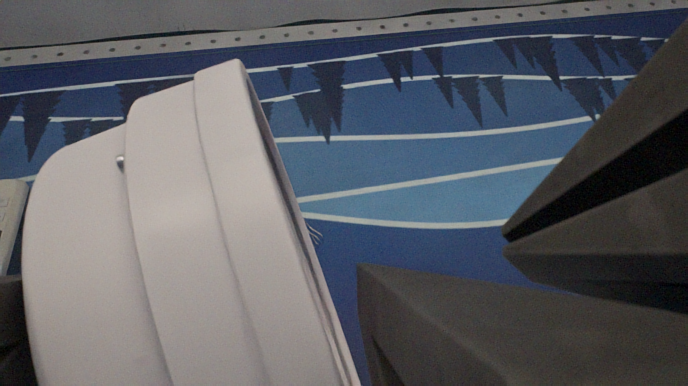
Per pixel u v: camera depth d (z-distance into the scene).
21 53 0.573
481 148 0.509
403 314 0.060
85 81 0.550
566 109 0.537
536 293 0.059
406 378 0.060
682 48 0.072
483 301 0.056
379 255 0.446
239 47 0.580
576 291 0.089
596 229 0.074
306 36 0.593
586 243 0.074
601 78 0.561
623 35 0.598
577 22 0.609
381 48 0.582
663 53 0.074
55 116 0.524
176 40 0.587
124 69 0.560
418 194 0.479
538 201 0.086
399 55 0.577
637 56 0.580
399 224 0.462
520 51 0.582
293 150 0.505
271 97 0.541
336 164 0.496
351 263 0.442
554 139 0.516
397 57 0.575
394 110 0.534
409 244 0.452
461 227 0.461
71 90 0.543
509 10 0.621
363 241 0.453
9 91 0.541
